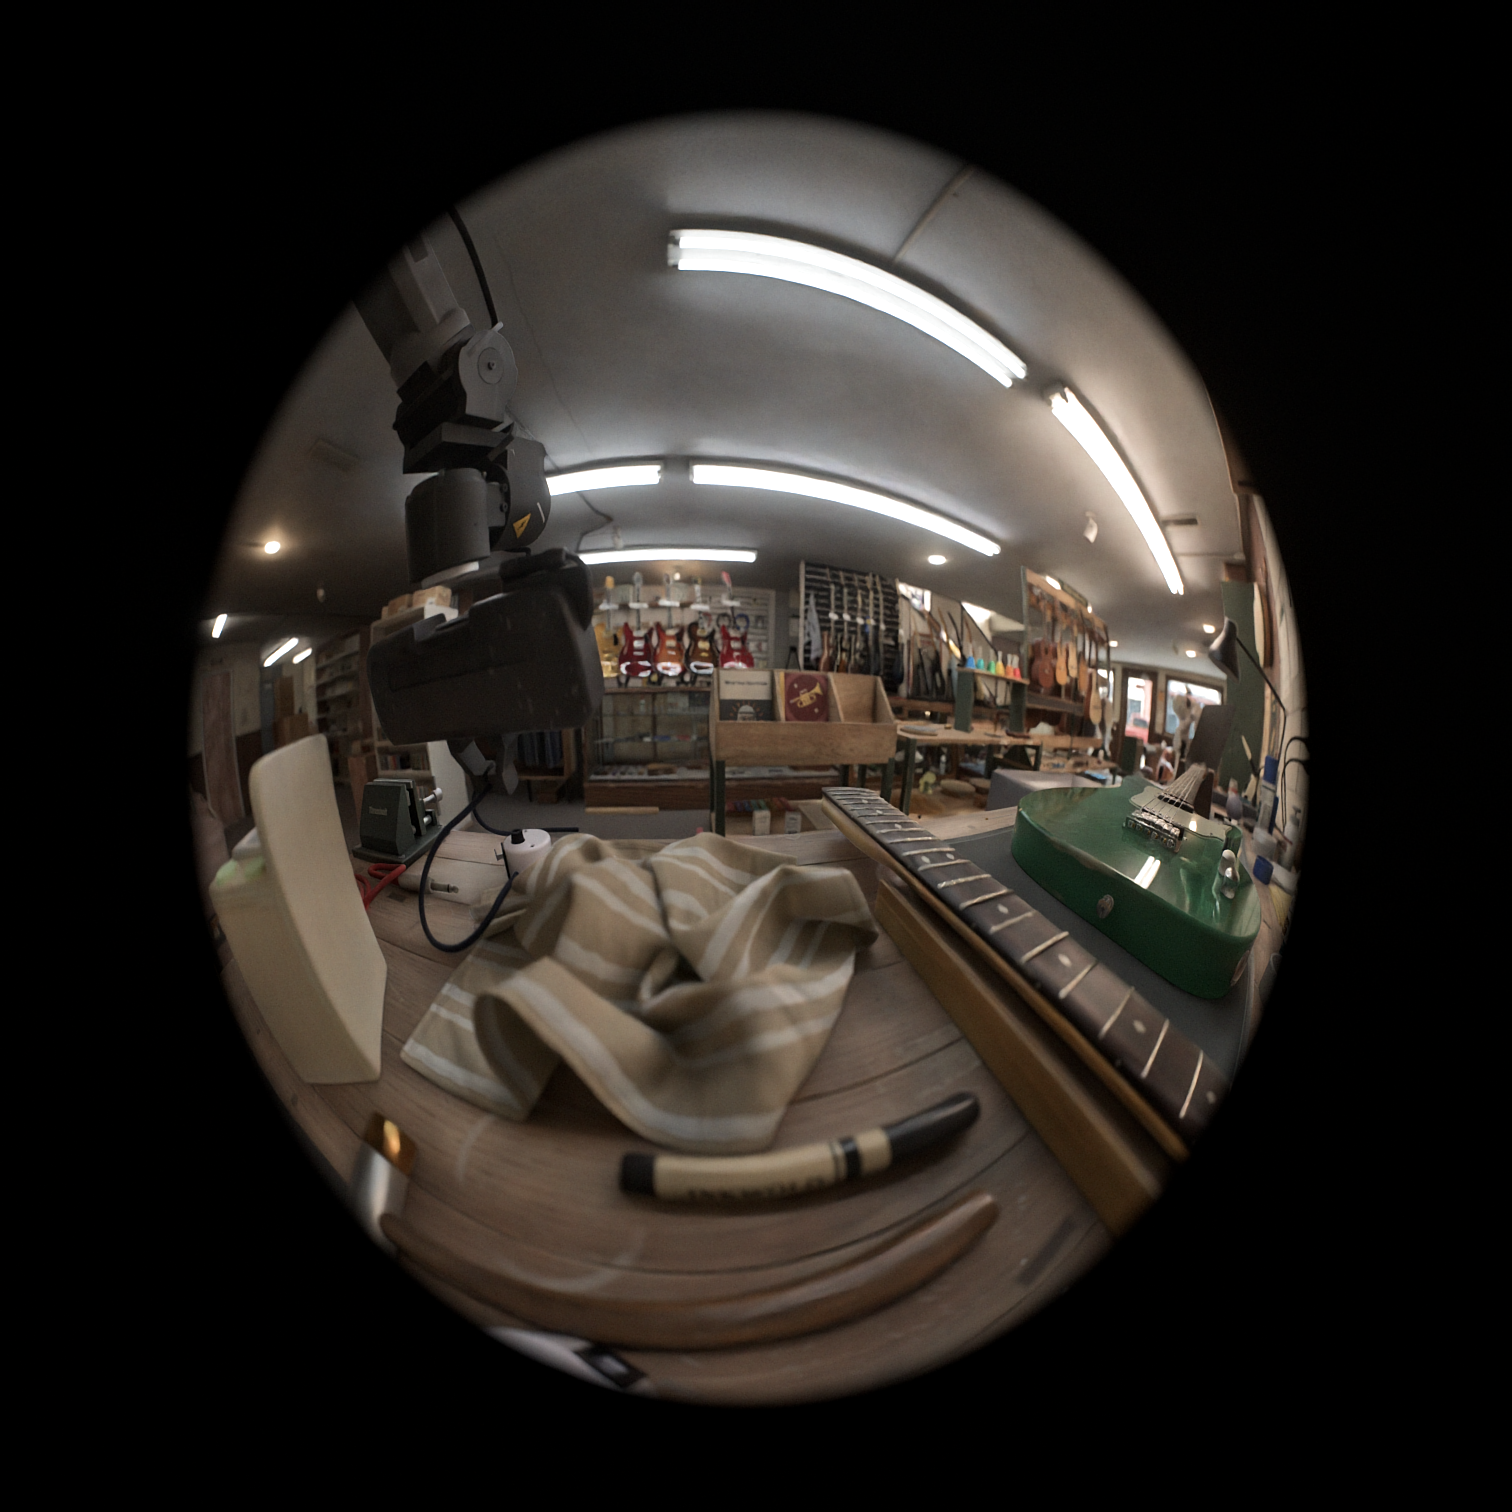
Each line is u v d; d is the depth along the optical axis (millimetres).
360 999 57
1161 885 94
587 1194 52
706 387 987
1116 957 108
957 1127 64
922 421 1014
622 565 3394
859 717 1567
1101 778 3544
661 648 3002
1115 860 141
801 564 3412
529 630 150
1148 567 999
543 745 2580
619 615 4330
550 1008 85
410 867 202
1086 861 160
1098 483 740
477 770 196
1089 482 785
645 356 764
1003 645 5416
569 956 116
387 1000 83
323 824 65
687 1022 126
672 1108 93
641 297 483
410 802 230
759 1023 101
